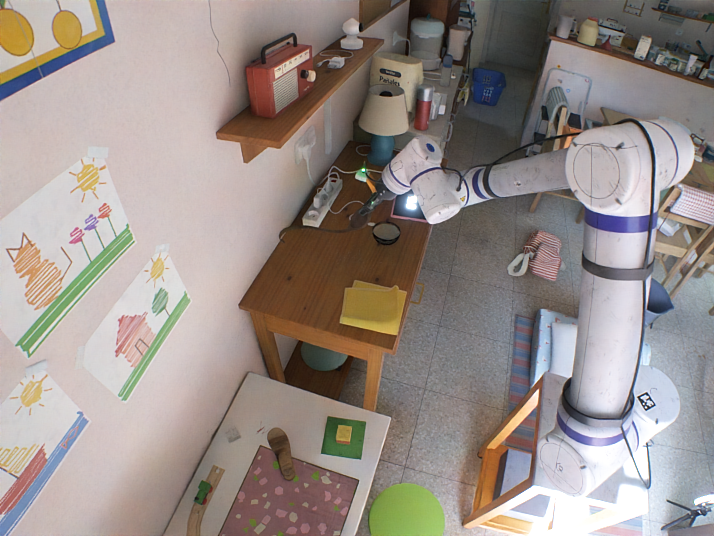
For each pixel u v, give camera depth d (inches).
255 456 46.75
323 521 41.69
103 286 25.68
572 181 21.27
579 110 119.75
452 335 82.47
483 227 106.84
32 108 16.82
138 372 31.46
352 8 57.53
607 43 103.33
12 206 17.31
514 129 150.04
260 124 35.03
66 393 23.70
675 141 19.11
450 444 66.44
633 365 23.74
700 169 81.81
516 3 182.53
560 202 116.71
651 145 17.76
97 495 27.97
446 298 89.36
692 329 83.14
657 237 79.29
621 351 22.92
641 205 19.08
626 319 21.97
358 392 73.30
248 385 53.54
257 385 53.60
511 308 87.63
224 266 42.21
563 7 171.67
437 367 77.19
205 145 33.31
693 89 99.94
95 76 20.12
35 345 20.55
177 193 31.43
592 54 106.60
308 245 54.76
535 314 86.51
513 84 187.54
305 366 69.43
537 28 188.48
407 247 54.91
